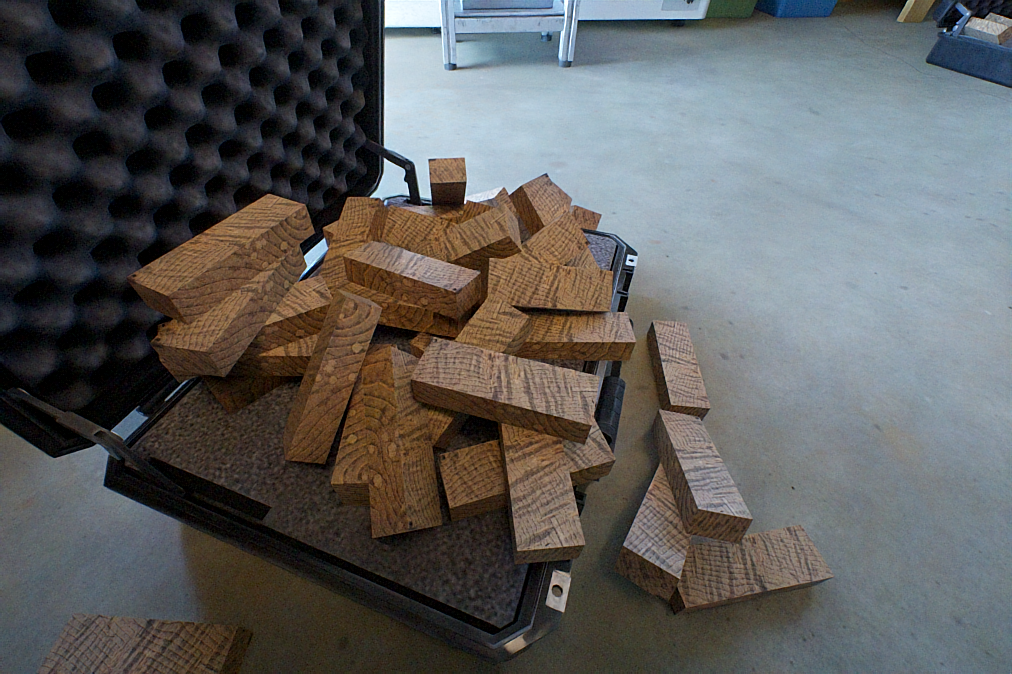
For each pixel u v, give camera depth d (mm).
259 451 360
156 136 326
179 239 373
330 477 345
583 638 343
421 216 478
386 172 896
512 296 399
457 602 285
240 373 377
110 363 374
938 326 588
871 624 350
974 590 368
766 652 337
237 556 384
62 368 336
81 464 445
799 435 471
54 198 293
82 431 299
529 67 1410
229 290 324
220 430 374
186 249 319
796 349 558
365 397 322
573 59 1479
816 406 497
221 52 365
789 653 337
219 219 410
